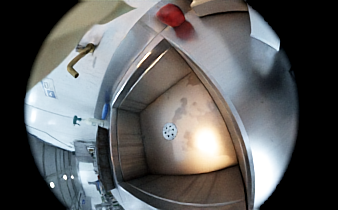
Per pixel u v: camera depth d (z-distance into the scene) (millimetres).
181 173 254
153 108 451
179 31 136
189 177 209
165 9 90
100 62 260
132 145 400
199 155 232
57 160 2120
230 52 59
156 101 446
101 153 302
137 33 198
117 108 445
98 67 276
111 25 142
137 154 391
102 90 385
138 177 311
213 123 228
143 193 149
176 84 371
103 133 369
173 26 150
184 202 86
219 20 62
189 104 305
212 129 226
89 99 422
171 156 307
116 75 339
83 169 6357
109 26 142
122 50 242
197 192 108
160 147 359
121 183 224
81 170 5987
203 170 204
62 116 418
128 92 358
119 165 289
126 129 424
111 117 387
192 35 106
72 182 3214
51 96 204
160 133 378
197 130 262
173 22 129
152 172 355
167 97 395
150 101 464
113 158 288
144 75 296
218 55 71
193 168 231
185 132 292
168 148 327
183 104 324
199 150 238
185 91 329
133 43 230
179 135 307
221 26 62
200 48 91
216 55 73
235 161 144
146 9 125
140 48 258
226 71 64
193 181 171
